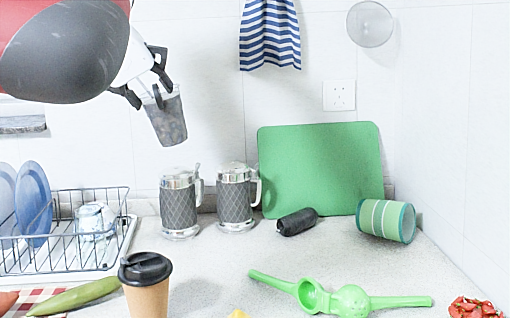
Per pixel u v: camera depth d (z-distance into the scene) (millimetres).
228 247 1055
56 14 422
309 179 1198
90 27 431
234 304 845
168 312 832
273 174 1199
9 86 424
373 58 1203
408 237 1041
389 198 1250
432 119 1016
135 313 769
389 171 1255
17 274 949
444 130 966
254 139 1232
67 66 417
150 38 1182
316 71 1206
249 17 1139
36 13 420
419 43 1060
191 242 1088
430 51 1009
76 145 1224
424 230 1085
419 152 1090
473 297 831
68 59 416
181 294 884
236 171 1099
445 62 947
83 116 1212
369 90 1217
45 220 1116
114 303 866
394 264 951
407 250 1003
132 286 744
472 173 868
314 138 1214
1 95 1355
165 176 1086
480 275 859
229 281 919
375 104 1223
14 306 868
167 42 1185
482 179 836
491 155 805
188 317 815
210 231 1139
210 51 1191
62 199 1248
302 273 935
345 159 1206
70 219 1204
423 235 1065
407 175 1165
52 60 413
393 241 1045
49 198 1152
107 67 442
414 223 1055
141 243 1095
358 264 958
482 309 754
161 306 774
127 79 885
